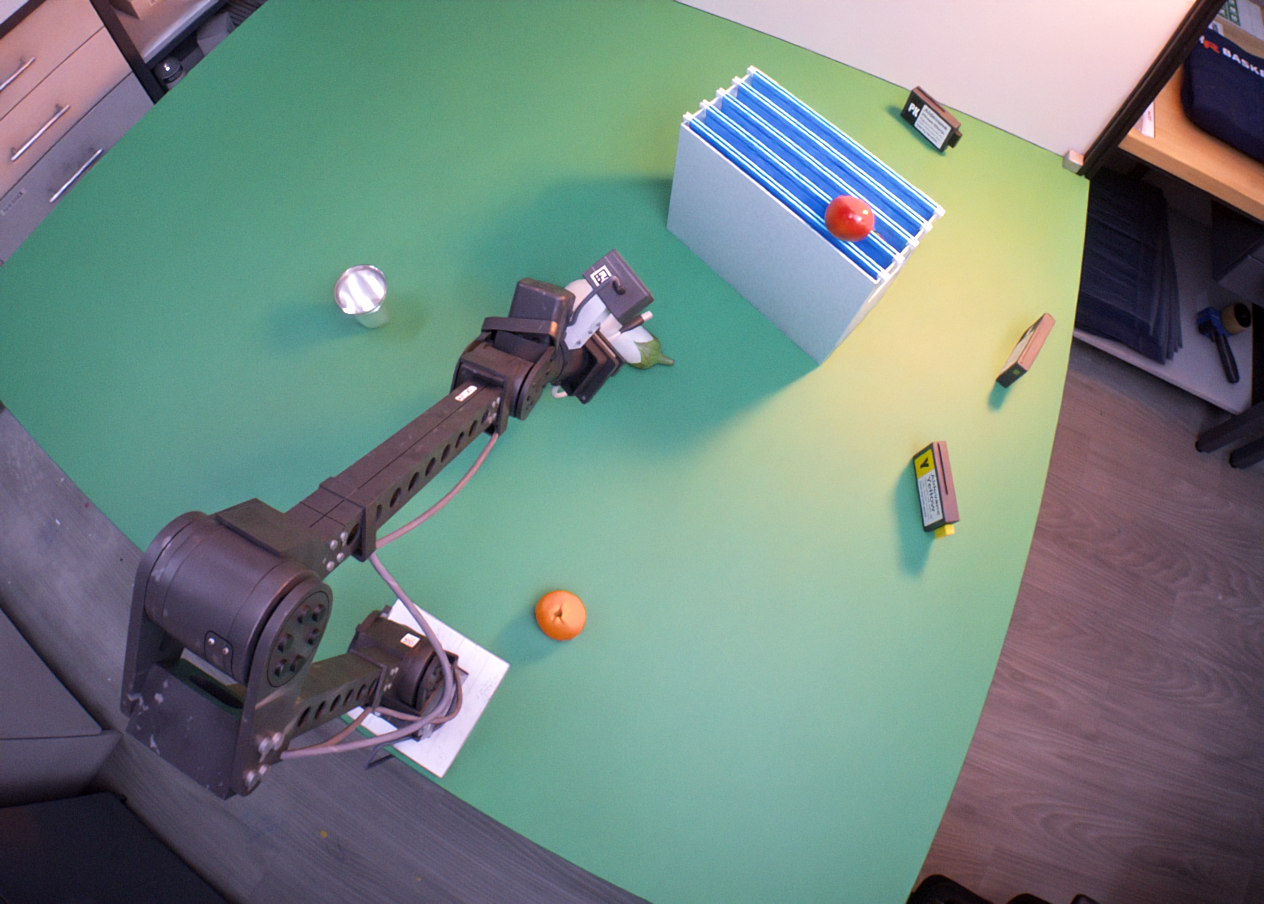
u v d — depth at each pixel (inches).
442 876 44.08
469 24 53.82
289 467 34.55
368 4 55.58
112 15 63.78
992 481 33.51
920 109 46.26
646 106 48.75
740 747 26.85
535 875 44.39
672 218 41.75
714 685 28.57
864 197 33.91
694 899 22.86
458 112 48.60
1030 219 43.12
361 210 43.99
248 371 37.64
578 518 33.35
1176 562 56.02
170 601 10.95
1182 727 46.45
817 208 33.29
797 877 23.18
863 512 33.06
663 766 26.48
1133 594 54.84
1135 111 39.40
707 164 35.53
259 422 35.93
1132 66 38.31
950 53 45.58
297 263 41.76
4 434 64.90
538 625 30.33
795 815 24.87
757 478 34.34
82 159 66.58
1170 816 41.71
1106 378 68.52
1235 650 49.73
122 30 65.64
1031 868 41.46
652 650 29.61
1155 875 38.73
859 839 23.97
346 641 29.60
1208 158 41.86
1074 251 41.61
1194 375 60.02
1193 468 61.54
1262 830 38.62
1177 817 41.50
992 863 42.31
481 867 44.68
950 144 45.40
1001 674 52.21
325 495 15.72
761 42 52.49
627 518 33.33
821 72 50.70
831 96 49.33
